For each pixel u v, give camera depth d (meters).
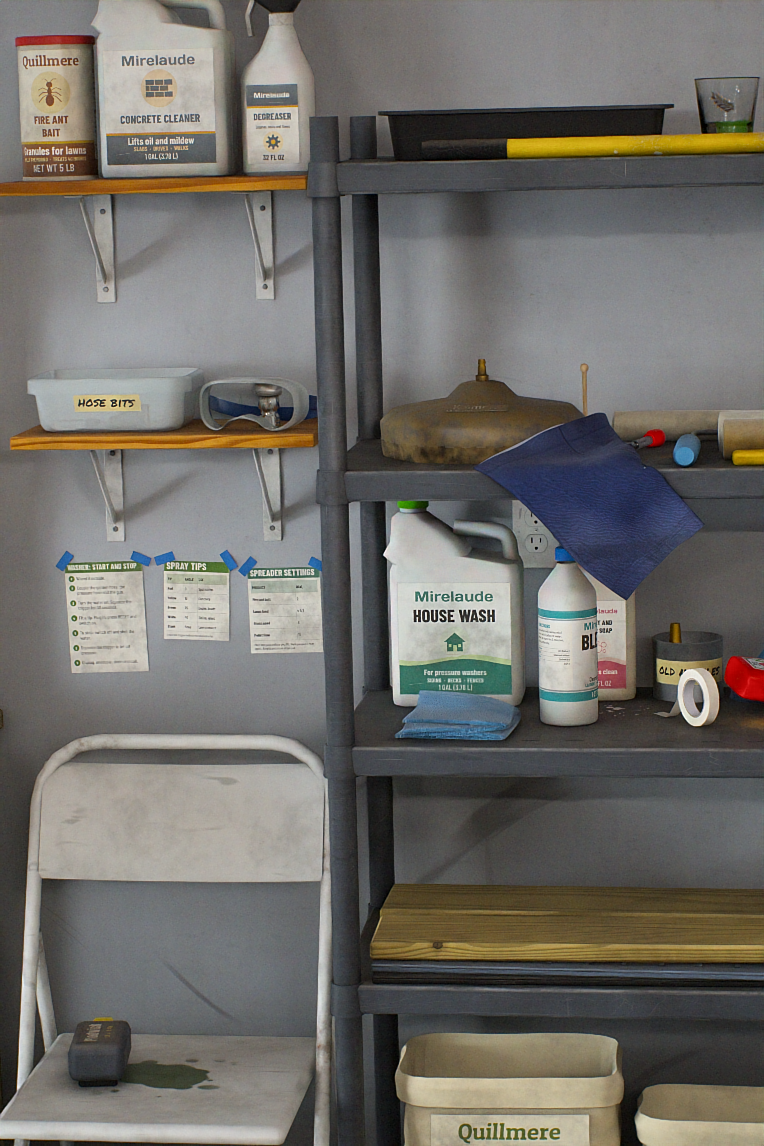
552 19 4.032
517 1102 3.828
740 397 4.086
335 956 3.792
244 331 4.164
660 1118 3.964
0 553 4.268
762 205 4.037
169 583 4.240
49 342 4.205
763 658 3.978
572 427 3.766
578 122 3.645
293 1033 4.333
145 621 4.254
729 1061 4.251
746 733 3.765
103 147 3.995
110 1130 3.740
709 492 3.622
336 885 3.772
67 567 4.256
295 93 3.951
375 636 4.099
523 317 4.107
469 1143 3.849
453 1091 3.831
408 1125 3.888
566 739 3.753
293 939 4.308
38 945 4.041
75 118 4.002
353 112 4.090
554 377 4.116
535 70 4.047
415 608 3.956
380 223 4.112
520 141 3.598
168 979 4.345
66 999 4.372
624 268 4.077
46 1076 3.939
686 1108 3.963
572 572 3.813
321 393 3.667
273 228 4.133
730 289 4.062
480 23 4.046
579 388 4.114
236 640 4.243
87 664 4.277
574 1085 3.820
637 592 4.152
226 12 4.090
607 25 4.023
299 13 4.077
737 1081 4.254
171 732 4.279
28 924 4.039
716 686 3.782
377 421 4.051
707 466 3.641
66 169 4.007
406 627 3.962
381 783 4.134
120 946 4.346
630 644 3.975
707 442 3.901
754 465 3.639
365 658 4.113
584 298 4.091
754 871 4.198
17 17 4.131
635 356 4.095
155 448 3.986
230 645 4.245
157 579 4.243
